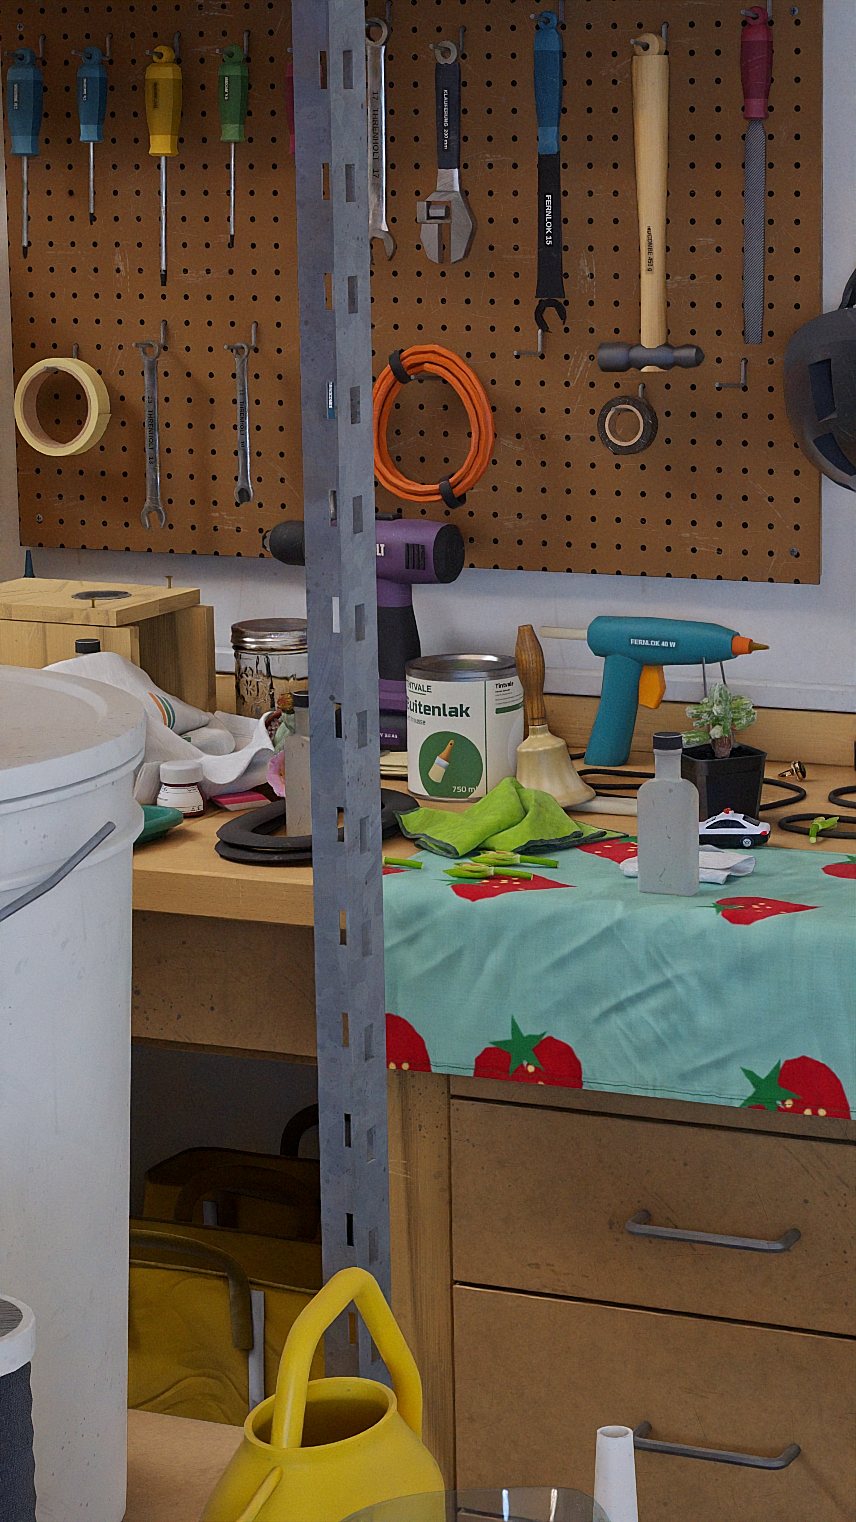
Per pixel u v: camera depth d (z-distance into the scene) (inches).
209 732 134.56
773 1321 114.86
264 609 144.06
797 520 132.93
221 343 141.66
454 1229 119.16
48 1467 63.12
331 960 68.56
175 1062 149.66
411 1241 120.39
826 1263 113.72
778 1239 114.27
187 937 121.47
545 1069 114.53
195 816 127.27
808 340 122.56
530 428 136.77
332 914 68.37
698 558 134.84
